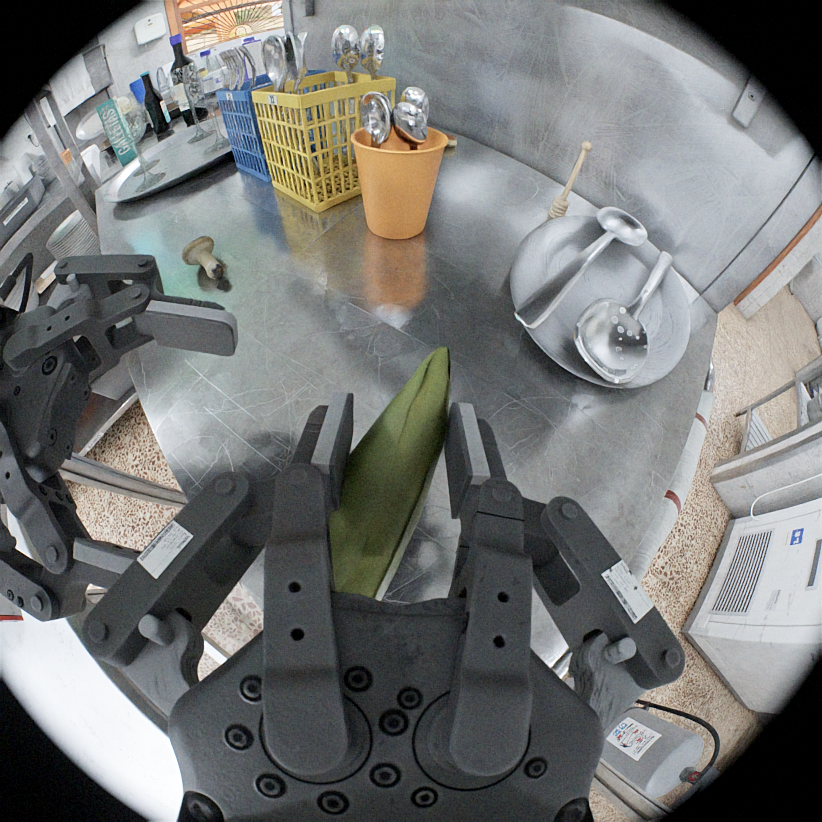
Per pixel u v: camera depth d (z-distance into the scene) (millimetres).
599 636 52
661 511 230
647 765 244
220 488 67
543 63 229
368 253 270
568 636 64
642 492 196
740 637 480
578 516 73
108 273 87
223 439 198
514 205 322
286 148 242
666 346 234
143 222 305
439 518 186
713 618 671
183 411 204
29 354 58
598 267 280
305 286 252
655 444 212
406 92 173
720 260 250
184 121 537
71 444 76
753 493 855
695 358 253
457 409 108
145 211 317
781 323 1786
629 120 220
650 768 229
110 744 78
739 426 1215
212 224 291
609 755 362
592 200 353
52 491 61
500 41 232
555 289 227
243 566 73
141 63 960
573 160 327
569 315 248
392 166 199
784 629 314
